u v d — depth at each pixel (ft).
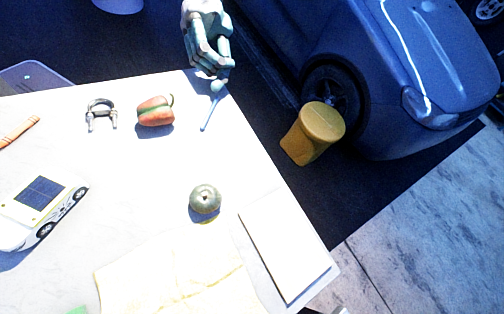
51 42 5.322
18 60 4.848
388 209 5.663
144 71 5.673
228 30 1.973
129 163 1.598
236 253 1.474
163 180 1.605
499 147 8.763
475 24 9.679
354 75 4.737
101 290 1.202
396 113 4.226
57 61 5.108
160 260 1.343
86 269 1.239
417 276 4.947
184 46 6.563
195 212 1.554
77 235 1.304
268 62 7.312
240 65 6.841
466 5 10.183
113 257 1.300
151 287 1.268
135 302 1.216
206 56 1.843
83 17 6.016
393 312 4.405
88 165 1.514
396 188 6.089
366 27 4.110
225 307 1.318
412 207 5.924
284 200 1.753
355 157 6.244
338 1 4.351
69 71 5.065
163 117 1.663
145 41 6.217
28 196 1.197
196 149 1.801
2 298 1.096
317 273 1.542
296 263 1.537
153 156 1.671
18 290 1.125
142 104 1.628
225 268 1.422
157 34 6.497
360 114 4.939
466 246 5.772
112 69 5.426
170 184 1.605
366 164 6.228
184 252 1.402
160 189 1.567
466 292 5.091
